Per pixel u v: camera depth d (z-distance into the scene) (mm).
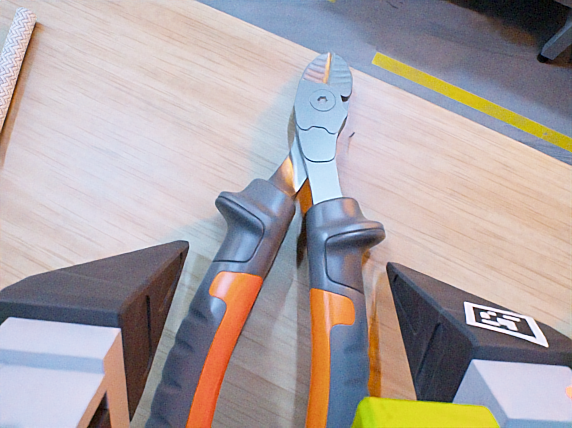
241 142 152
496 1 1286
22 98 154
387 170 151
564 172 154
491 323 84
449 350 85
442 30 1247
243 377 131
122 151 150
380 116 157
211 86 158
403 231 145
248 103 157
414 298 107
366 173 151
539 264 144
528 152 155
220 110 155
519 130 1164
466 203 149
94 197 145
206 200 146
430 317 96
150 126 153
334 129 141
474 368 75
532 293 141
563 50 1245
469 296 103
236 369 131
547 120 1177
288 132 154
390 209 147
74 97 155
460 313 89
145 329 90
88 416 61
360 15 1250
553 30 1264
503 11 1276
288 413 128
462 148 155
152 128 152
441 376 87
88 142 150
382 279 140
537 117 1178
